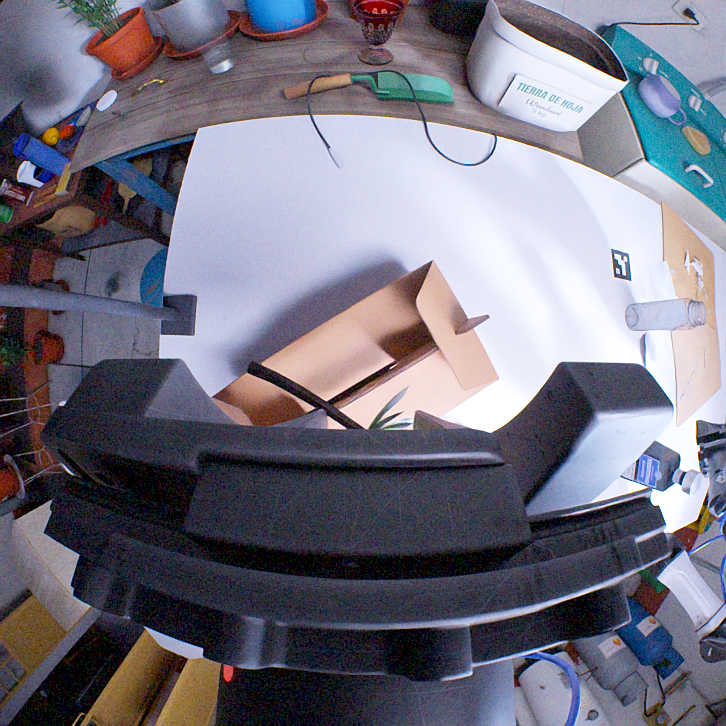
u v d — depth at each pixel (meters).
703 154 0.305
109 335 1.173
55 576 0.582
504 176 0.391
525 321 0.410
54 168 0.465
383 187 0.391
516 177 0.391
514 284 0.405
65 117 0.504
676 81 0.234
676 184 0.347
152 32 0.337
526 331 0.411
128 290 1.158
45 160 0.410
